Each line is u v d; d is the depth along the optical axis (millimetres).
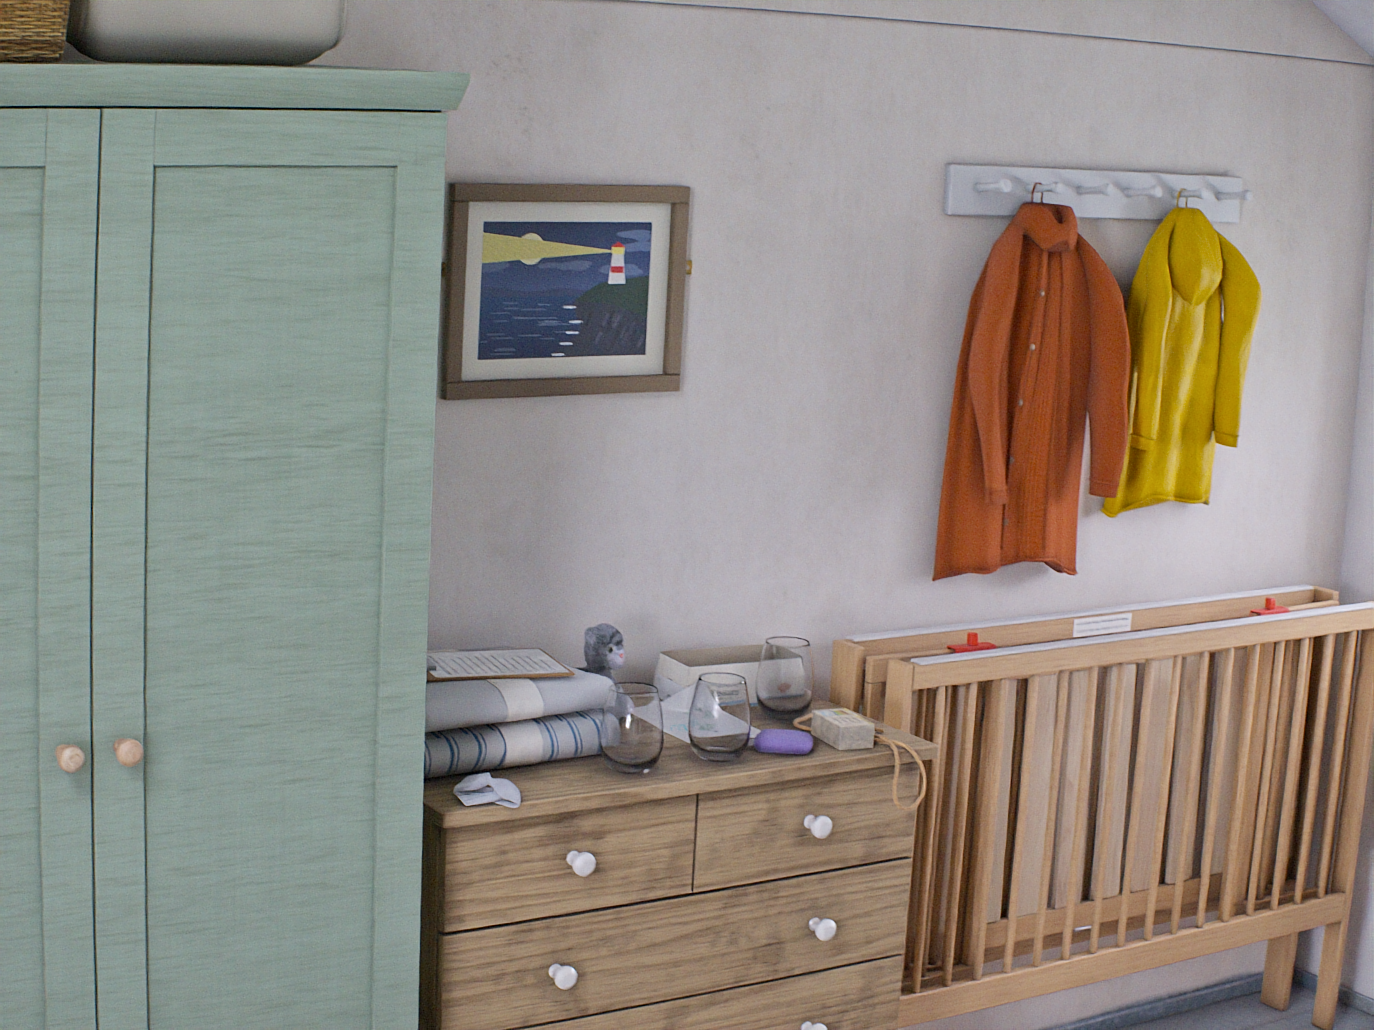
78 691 3117
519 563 4101
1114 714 4564
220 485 3185
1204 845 4995
